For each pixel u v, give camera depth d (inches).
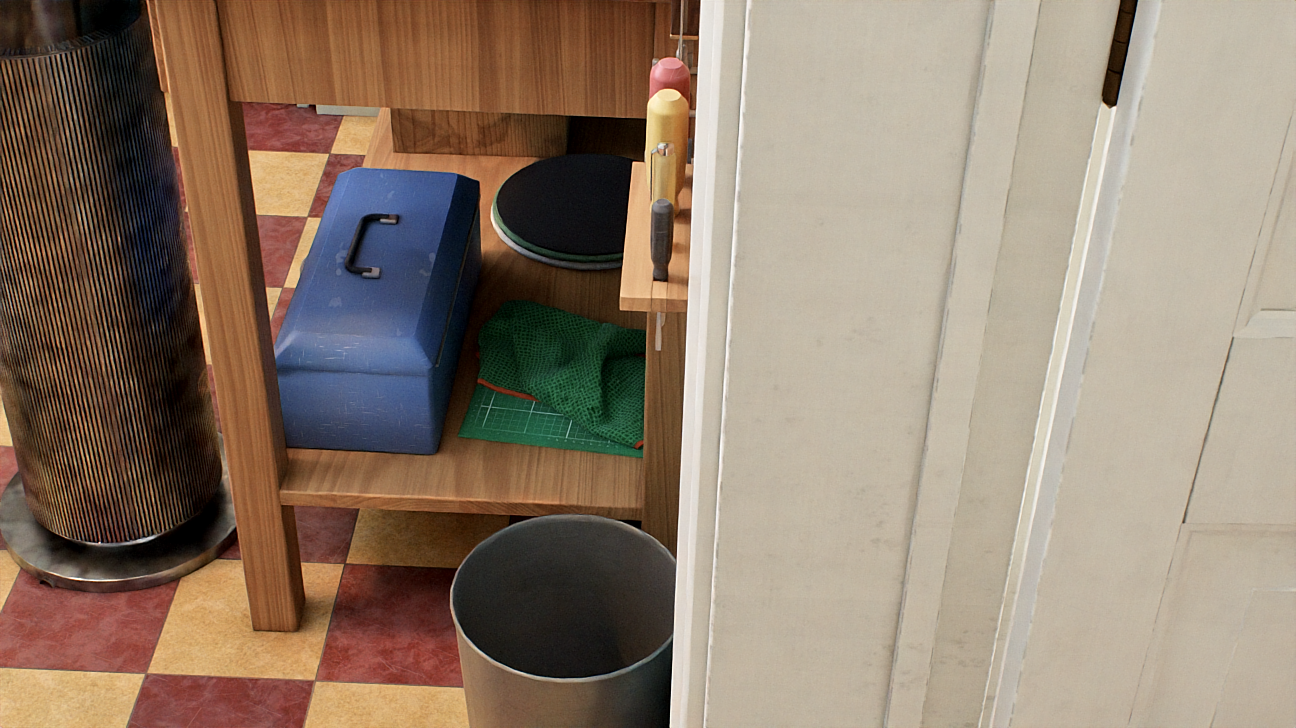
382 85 68.68
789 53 40.59
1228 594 48.12
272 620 85.61
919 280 44.12
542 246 94.83
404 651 85.29
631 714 72.00
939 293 44.33
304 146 121.21
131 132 76.82
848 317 44.86
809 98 41.25
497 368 87.34
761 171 42.45
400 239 86.24
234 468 79.99
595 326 90.34
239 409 77.96
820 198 42.83
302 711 82.23
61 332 80.34
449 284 84.72
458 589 73.62
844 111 41.41
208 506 91.71
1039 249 43.45
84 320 80.14
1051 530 46.37
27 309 79.76
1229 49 38.20
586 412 83.99
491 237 97.29
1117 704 50.30
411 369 79.92
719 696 53.22
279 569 83.59
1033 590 47.98
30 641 85.28
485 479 81.75
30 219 76.80
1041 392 46.03
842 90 41.09
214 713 82.05
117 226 78.35
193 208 71.88
